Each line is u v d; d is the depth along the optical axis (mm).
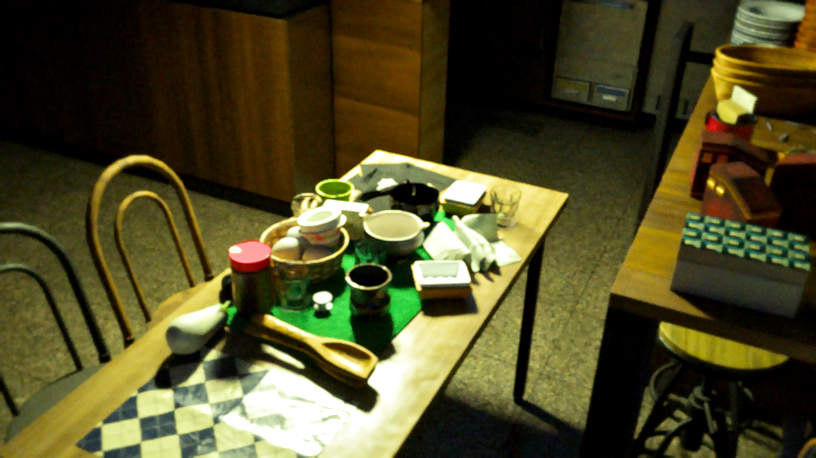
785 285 1289
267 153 3402
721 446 1917
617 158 4159
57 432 1371
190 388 1473
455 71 4719
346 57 3420
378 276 1674
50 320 2854
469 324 1663
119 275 3112
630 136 4414
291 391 1472
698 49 4162
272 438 1365
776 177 1609
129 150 3788
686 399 2568
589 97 4483
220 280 1784
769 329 1285
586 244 3395
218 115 3427
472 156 4140
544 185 3869
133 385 1478
